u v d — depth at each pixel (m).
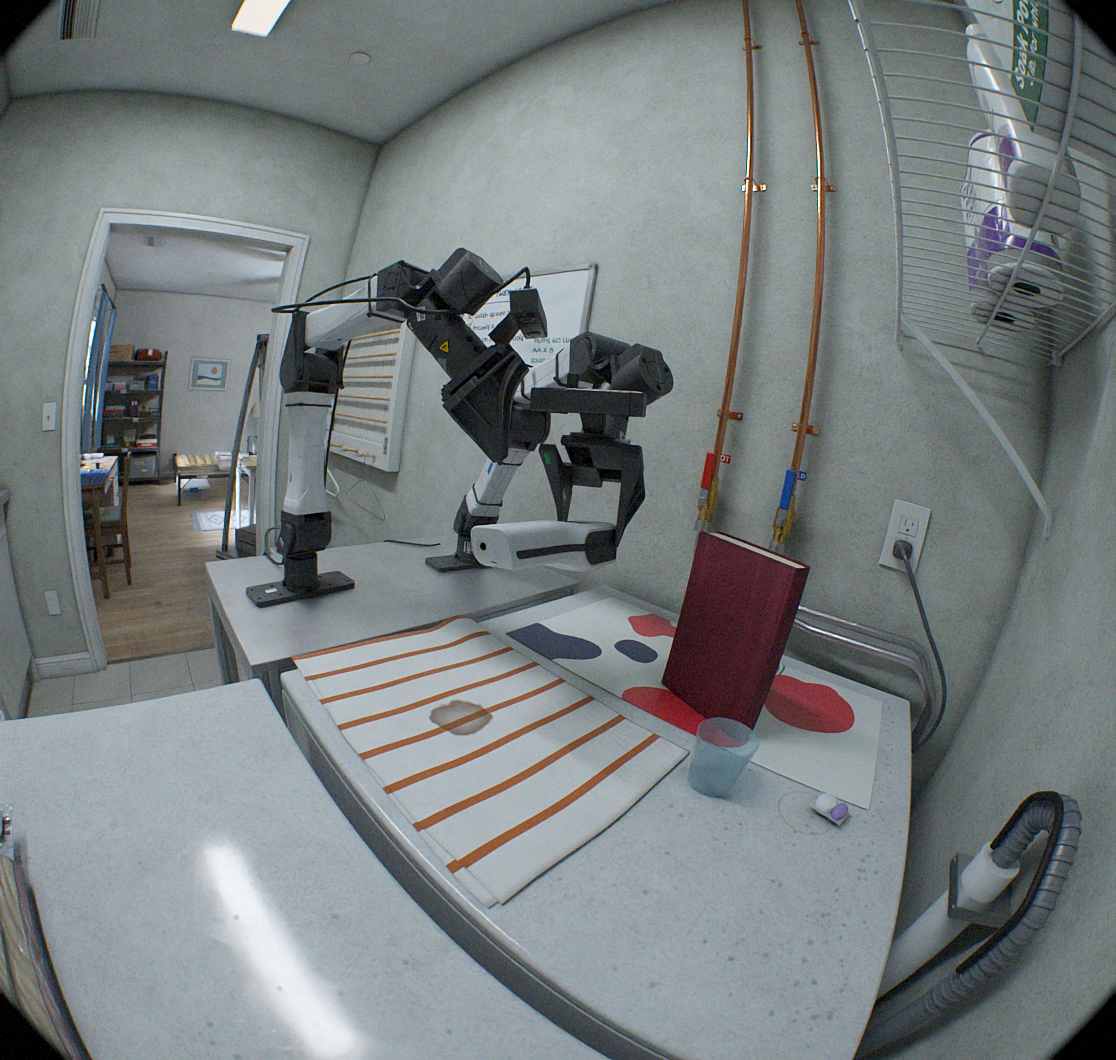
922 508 0.582
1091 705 0.174
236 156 1.209
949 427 0.541
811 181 0.617
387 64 1.043
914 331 0.493
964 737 0.480
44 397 0.921
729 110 0.682
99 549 1.773
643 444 0.931
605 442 0.501
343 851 0.257
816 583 0.718
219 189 1.231
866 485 0.649
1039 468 0.432
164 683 1.449
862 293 0.607
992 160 0.226
